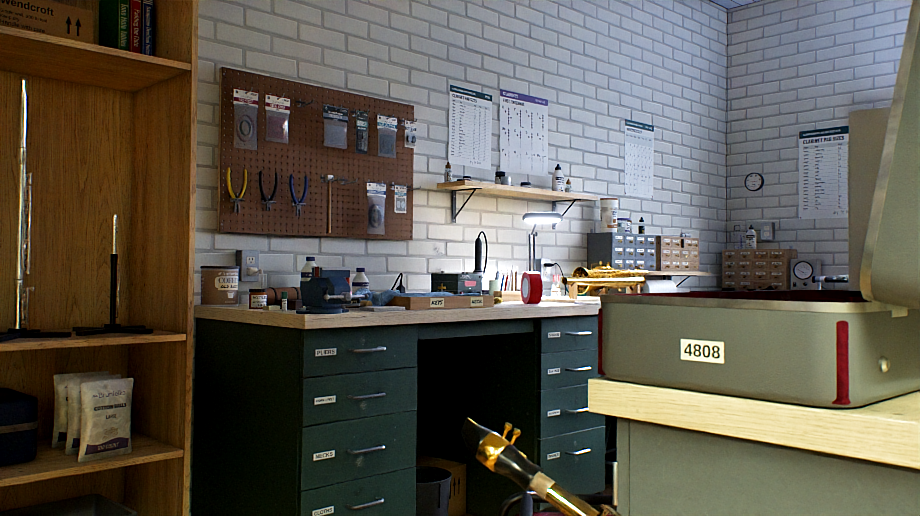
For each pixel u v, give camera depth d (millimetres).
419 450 3464
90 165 2500
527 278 3097
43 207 2406
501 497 3095
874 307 780
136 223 2553
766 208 5196
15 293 2117
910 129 708
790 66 5108
